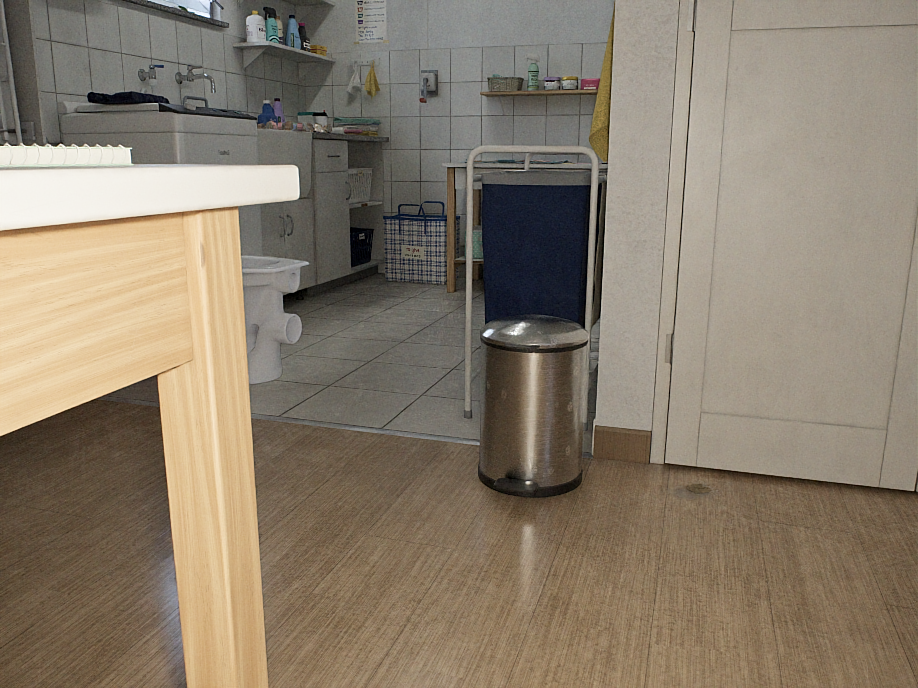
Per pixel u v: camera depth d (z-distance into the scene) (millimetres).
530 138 4586
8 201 303
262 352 2565
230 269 505
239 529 539
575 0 4343
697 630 1234
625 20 1711
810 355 1736
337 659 1159
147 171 380
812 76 1611
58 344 386
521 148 2024
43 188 319
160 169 390
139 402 2359
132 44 3430
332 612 1280
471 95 4635
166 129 2802
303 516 1623
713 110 1678
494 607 1297
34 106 2772
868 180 1623
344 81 4856
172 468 521
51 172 324
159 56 3607
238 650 549
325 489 1757
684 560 1452
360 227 5019
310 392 2483
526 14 4440
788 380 1763
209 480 513
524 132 4589
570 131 4507
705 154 1703
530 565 1432
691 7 1663
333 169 4199
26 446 2001
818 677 1119
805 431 1770
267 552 1473
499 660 1159
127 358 435
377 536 1540
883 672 1129
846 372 1721
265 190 484
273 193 493
